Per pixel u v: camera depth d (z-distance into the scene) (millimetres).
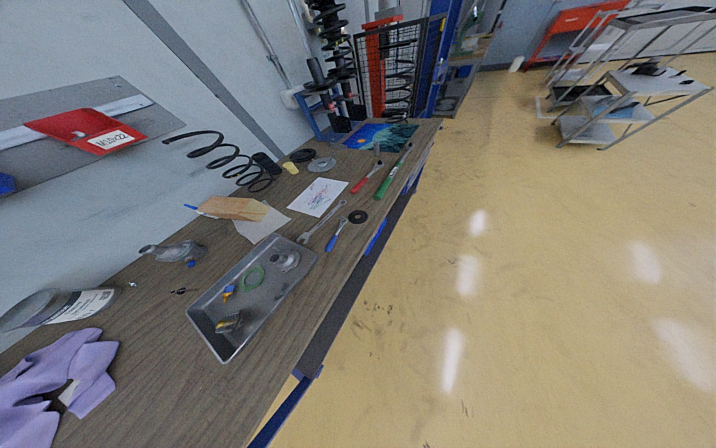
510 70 3489
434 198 1464
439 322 873
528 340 775
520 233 1126
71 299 361
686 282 823
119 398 285
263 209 532
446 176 1632
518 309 857
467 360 763
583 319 793
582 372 687
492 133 2021
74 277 427
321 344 794
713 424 567
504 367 731
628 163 1379
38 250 369
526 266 985
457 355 780
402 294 991
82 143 288
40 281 387
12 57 278
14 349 375
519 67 3564
